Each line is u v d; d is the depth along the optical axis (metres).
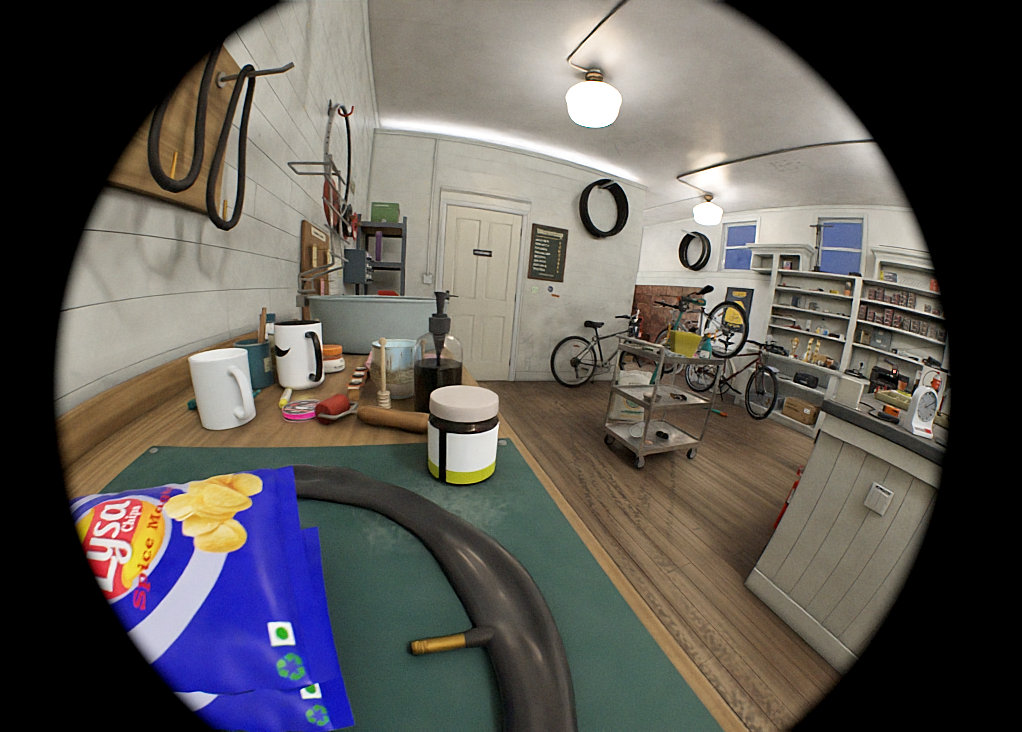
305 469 0.261
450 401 0.270
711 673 0.690
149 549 0.069
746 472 1.991
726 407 3.569
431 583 0.178
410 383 0.488
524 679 0.114
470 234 3.226
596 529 1.427
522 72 1.808
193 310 0.486
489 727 0.098
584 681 0.121
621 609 0.165
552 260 3.572
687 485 1.827
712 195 3.520
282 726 0.067
